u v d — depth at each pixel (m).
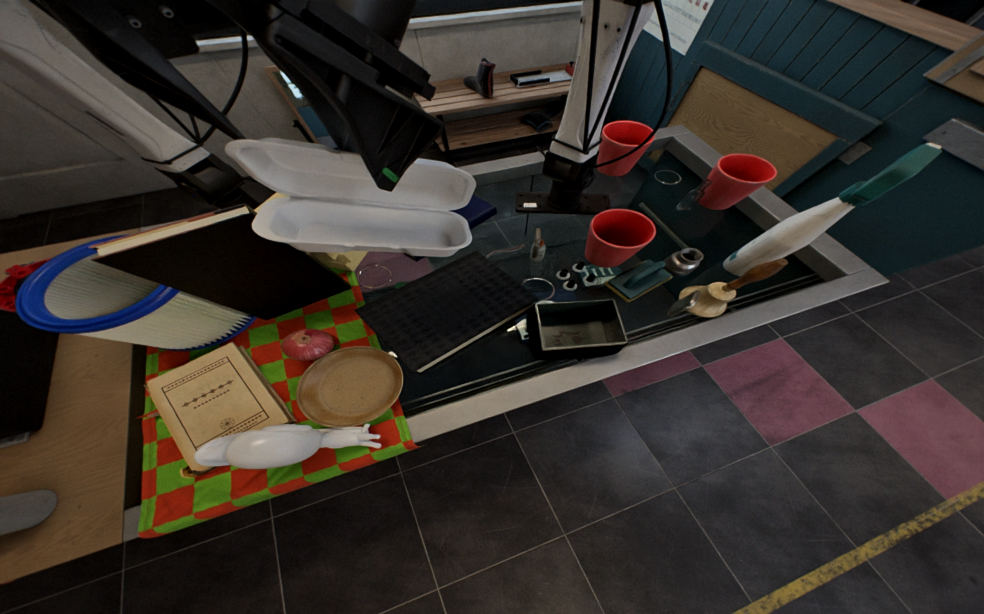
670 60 0.311
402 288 0.472
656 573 1.050
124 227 1.736
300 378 0.413
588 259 0.543
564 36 1.770
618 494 1.160
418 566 1.045
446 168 0.242
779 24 1.150
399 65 0.169
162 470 0.379
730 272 0.543
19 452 0.386
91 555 1.040
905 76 0.947
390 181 0.235
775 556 1.080
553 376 0.448
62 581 1.006
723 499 1.160
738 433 1.276
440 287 0.472
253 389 0.406
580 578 1.039
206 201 0.487
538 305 0.432
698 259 0.503
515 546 1.077
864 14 0.954
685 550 1.083
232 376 0.414
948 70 0.856
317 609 0.988
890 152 1.039
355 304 0.498
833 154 1.139
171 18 0.185
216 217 0.307
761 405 1.333
